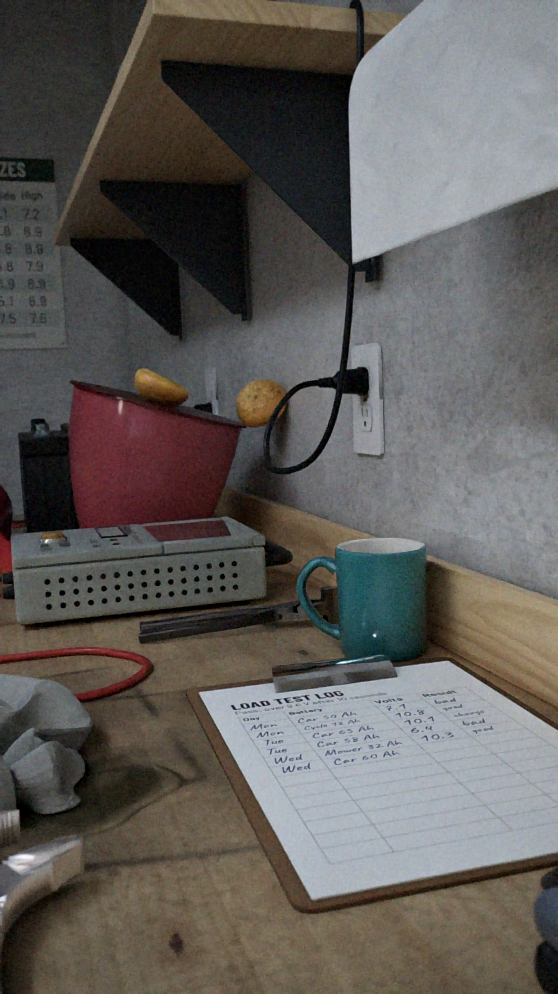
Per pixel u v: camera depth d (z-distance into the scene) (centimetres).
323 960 36.9
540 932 33.3
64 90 238.4
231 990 35.3
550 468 66.0
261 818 48.7
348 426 102.4
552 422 65.4
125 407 111.1
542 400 66.3
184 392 118.8
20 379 242.2
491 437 73.5
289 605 88.5
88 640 86.9
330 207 88.8
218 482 119.3
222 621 85.9
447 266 78.2
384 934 38.5
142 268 176.5
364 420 96.4
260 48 80.6
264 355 130.9
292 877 42.7
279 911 40.5
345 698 66.4
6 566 109.9
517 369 69.1
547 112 42.0
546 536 67.1
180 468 113.5
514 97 44.5
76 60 238.6
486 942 37.7
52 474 134.8
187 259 132.0
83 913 41.0
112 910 41.1
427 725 60.6
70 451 118.4
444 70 50.7
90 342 247.0
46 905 41.7
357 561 74.9
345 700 66.0
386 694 66.9
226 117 84.7
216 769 56.0
